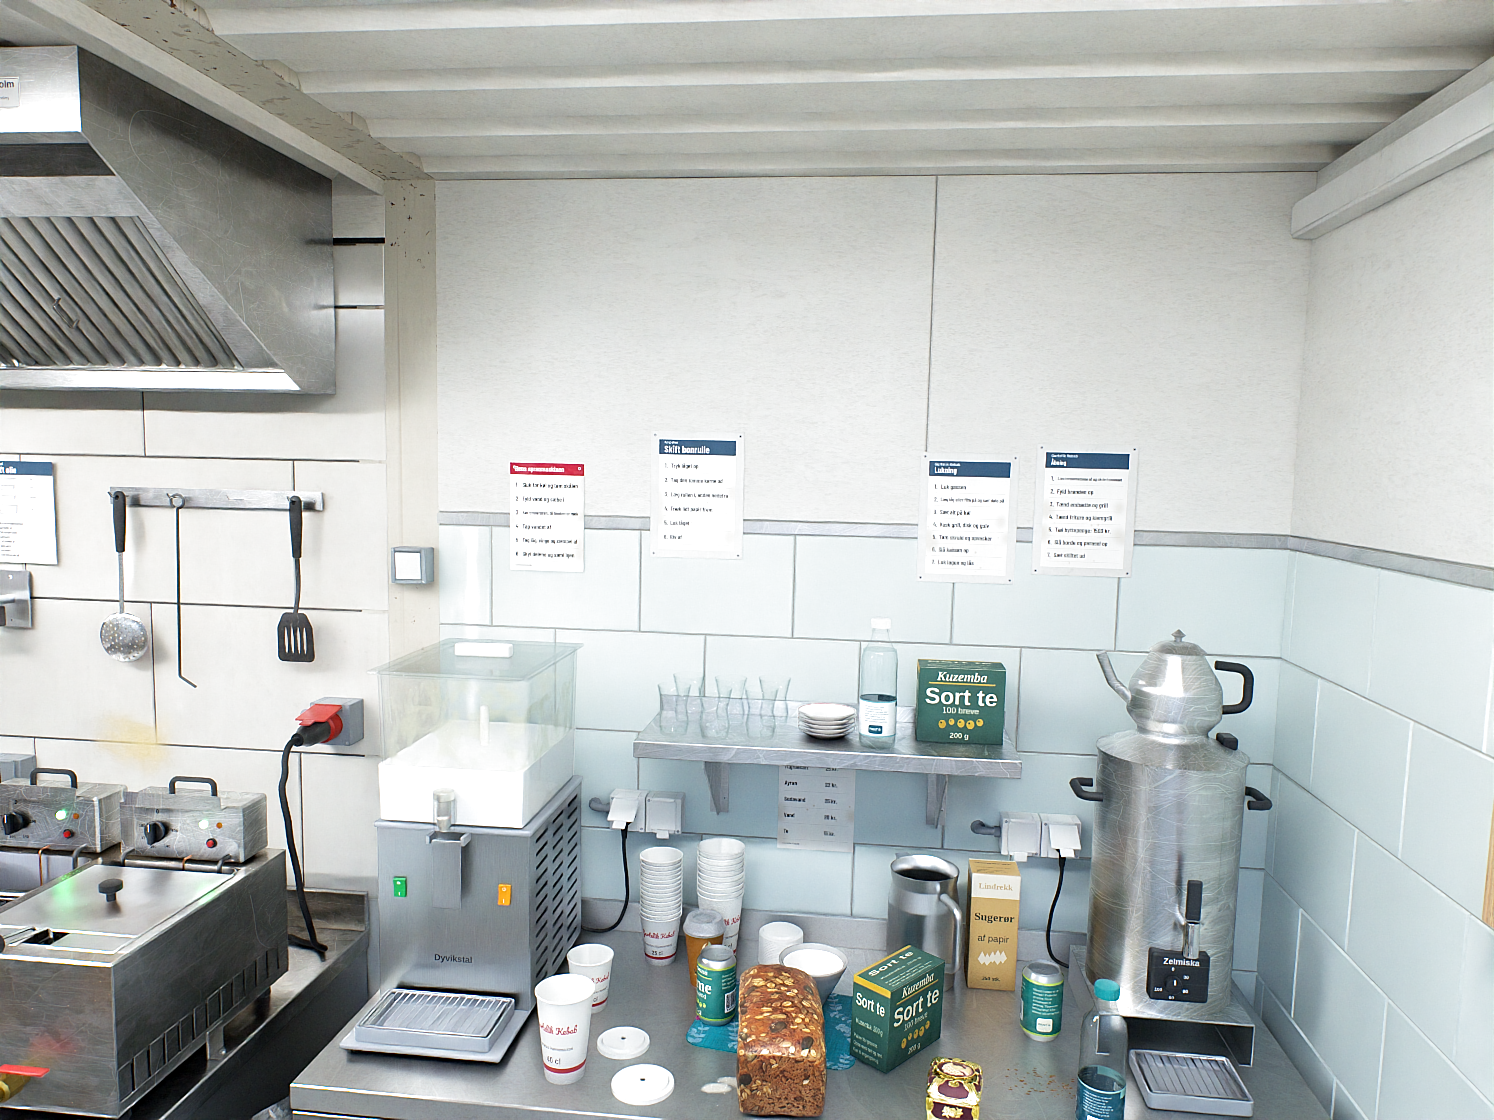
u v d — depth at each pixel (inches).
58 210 65.76
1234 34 49.43
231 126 66.71
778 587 78.46
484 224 78.27
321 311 78.06
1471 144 50.14
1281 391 72.90
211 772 85.53
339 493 81.78
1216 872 64.64
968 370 75.24
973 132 64.72
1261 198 71.78
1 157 63.65
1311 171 71.37
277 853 73.44
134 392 82.94
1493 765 49.03
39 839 72.73
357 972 83.40
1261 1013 76.01
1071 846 73.99
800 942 76.53
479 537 80.81
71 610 85.52
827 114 64.15
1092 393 74.40
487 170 75.84
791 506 77.73
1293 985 70.49
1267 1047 67.15
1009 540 75.99
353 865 84.89
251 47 53.61
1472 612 51.15
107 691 85.89
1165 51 53.76
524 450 79.69
